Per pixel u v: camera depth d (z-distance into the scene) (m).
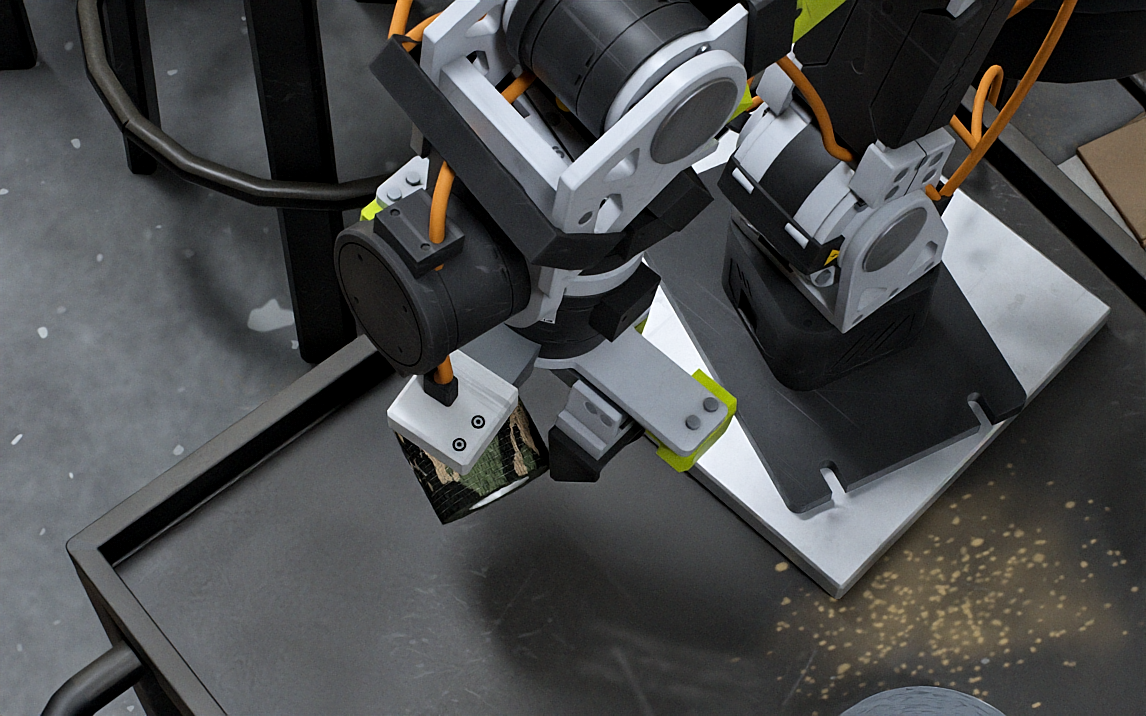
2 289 2.011
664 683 1.046
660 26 0.741
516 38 0.764
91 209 2.050
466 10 0.761
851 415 1.080
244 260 2.027
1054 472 1.097
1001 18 0.900
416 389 0.853
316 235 1.815
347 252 0.798
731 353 1.095
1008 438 1.105
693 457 0.898
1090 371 1.122
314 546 1.075
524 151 0.761
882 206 0.965
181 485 1.062
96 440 1.945
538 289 0.800
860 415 1.081
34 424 1.952
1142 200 2.037
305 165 1.737
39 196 2.056
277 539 1.077
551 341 0.880
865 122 0.933
